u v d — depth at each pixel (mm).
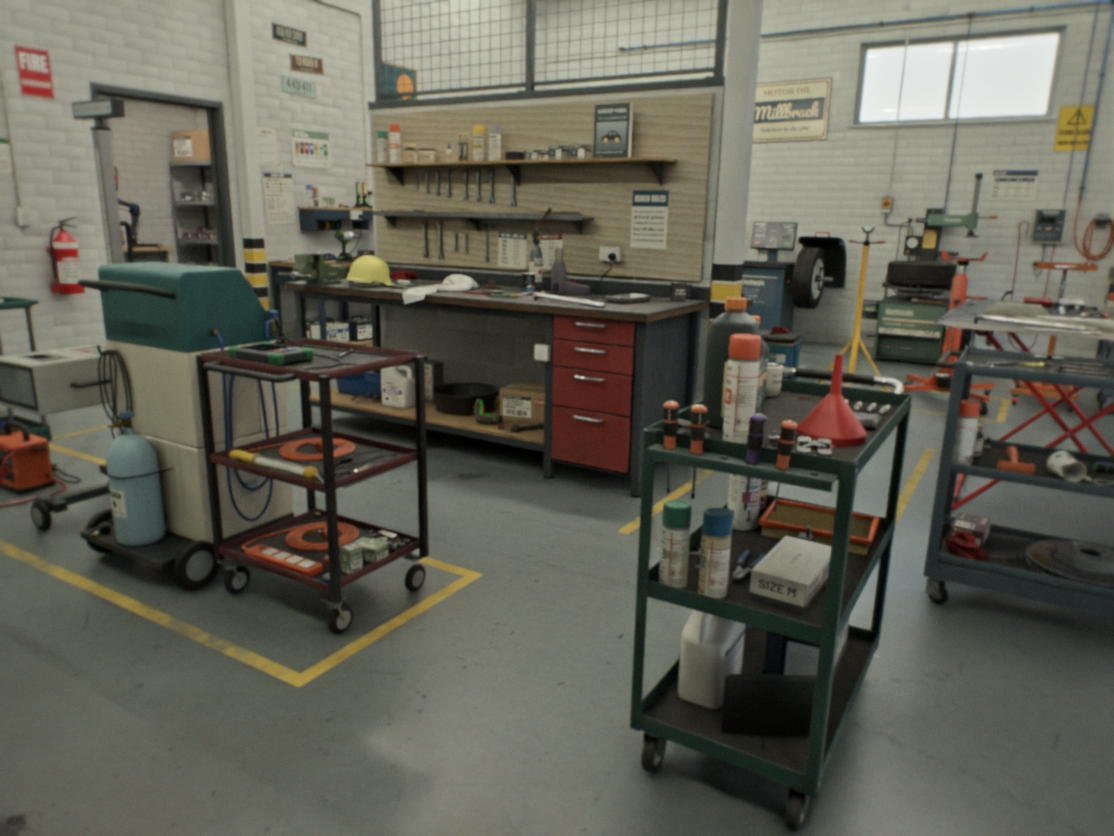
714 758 1985
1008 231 7711
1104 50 7054
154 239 9387
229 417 2853
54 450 4389
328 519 2384
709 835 1736
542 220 4582
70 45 5242
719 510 1765
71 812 1765
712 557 1750
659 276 4273
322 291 4594
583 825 1757
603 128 4159
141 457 2776
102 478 3950
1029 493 4002
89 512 3506
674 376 4106
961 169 7812
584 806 1814
